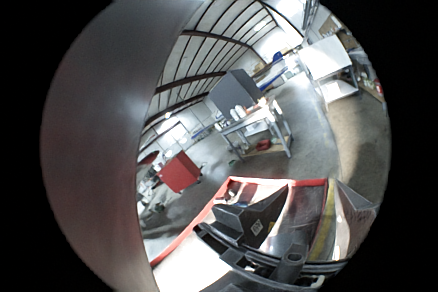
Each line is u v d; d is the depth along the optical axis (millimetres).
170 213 2339
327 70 674
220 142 5416
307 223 126
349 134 528
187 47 5377
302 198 191
